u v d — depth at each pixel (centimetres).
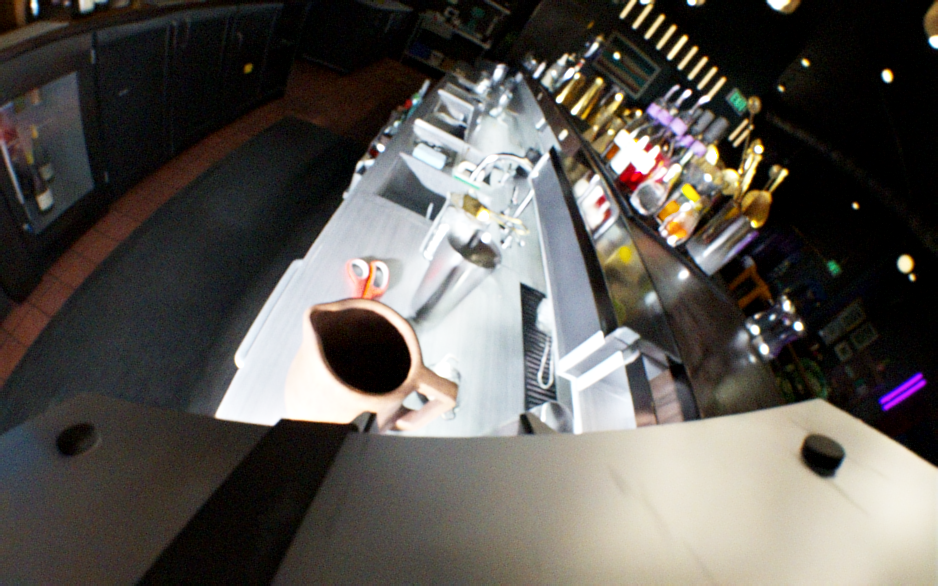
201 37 109.1
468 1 407.3
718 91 285.7
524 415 9.2
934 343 174.5
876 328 284.6
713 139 50.2
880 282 254.4
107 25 57.7
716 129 48.8
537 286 80.6
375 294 55.6
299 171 189.4
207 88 138.2
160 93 107.1
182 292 115.0
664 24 250.6
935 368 166.4
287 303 47.8
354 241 61.6
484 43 417.0
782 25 183.6
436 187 97.5
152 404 88.5
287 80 224.5
